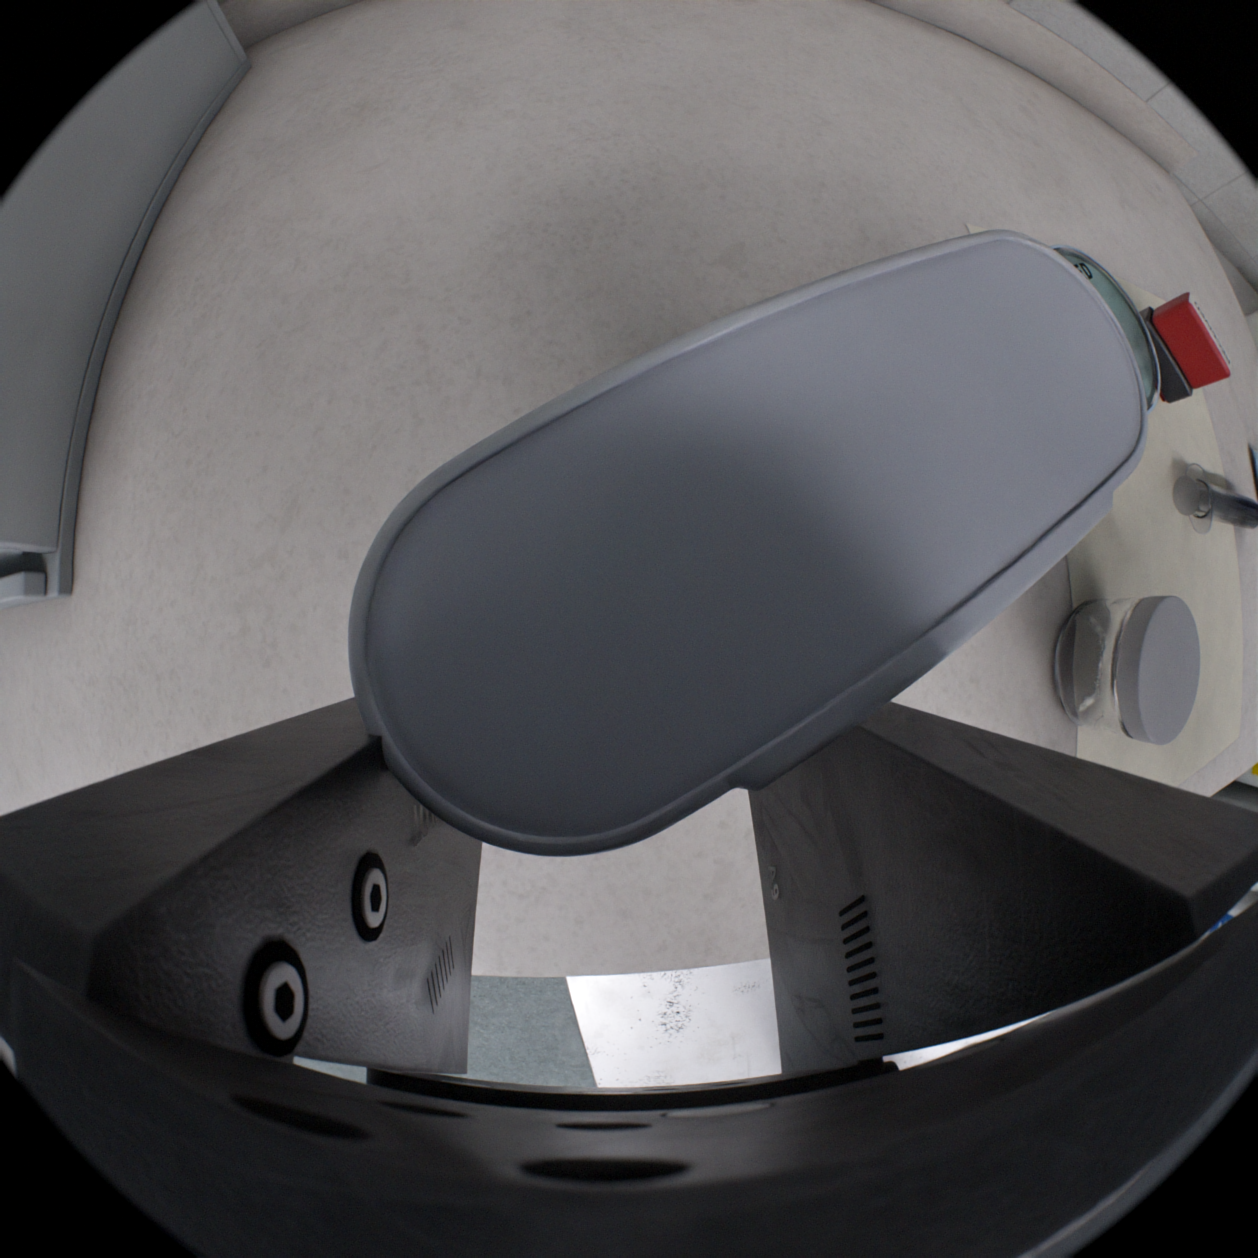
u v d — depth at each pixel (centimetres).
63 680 16.2
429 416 17.3
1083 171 19.3
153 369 16.3
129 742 16.6
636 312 17.6
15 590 13.1
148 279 16.1
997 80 18.9
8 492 11.0
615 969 17.9
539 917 17.7
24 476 11.9
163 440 16.5
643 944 17.9
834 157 18.1
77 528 16.2
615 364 17.6
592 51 17.3
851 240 18.1
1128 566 19.0
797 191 18.0
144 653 16.6
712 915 18.1
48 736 16.1
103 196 10.4
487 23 16.8
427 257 17.1
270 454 16.9
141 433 16.4
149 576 16.6
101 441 16.2
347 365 17.0
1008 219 18.7
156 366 16.4
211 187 16.1
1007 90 19.0
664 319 17.7
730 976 27.7
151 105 9.2
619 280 17.6
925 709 18.4
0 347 7.9
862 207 18.1
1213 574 19.7
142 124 9.6
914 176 18.3
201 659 16.8
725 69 17.7
